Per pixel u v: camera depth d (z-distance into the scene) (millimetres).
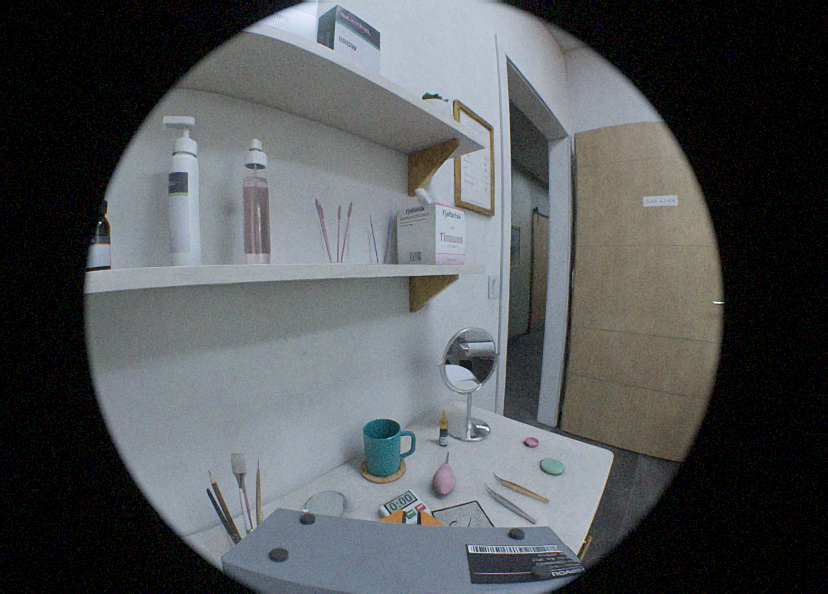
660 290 1461
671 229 1381
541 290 5239
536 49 1324
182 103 342
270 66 334
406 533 97
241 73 338
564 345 1931
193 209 303
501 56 992
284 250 490
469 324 971
